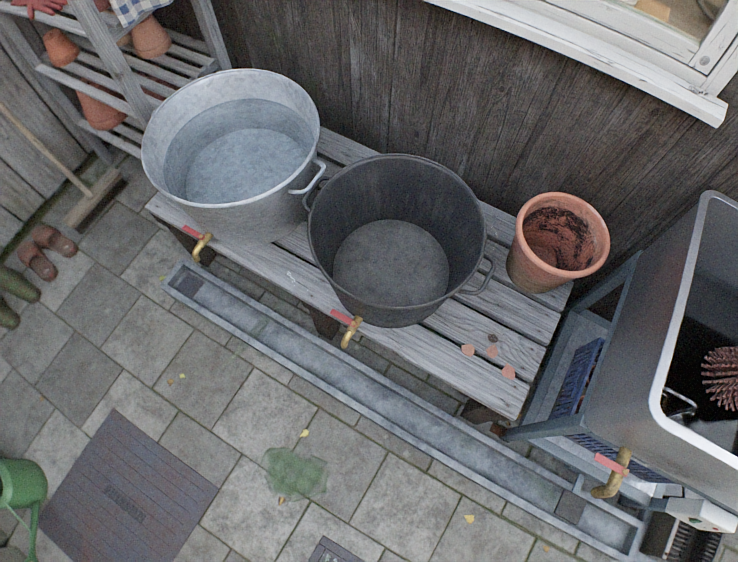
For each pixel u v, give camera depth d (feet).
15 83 4.713
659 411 2.155
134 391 5.089
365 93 4.212
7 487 3.989
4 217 5.503
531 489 4.556
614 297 4.785
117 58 3.441
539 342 3.924
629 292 3.341
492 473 4.629
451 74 3.473
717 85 2.315
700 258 3.226
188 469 4.727
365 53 3.760
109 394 5.067
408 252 4.166
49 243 5.826
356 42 3.701
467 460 4.686
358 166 3.560
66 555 4.314
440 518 4.557
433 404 5.046
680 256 2.689
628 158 3.196
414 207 4.081
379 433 4.917
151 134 3.699
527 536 4.468
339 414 5.003
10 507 4.041
